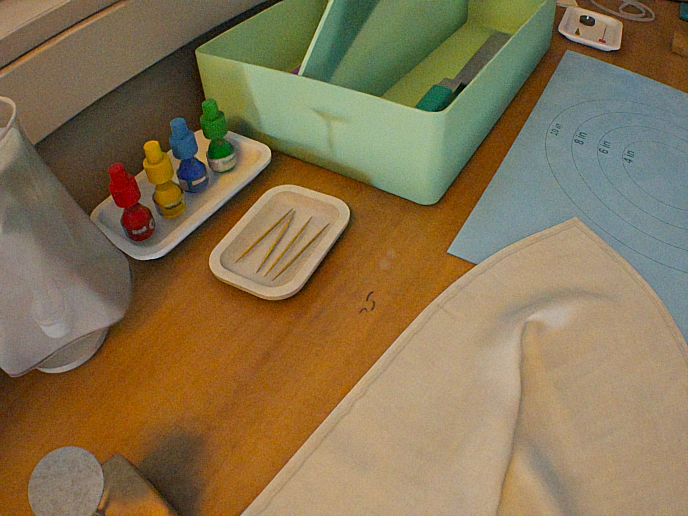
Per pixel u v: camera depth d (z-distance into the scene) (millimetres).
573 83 526
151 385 309
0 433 285
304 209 403
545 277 346
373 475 264
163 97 460
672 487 238
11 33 299
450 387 296
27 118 334
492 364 287
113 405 300
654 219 380
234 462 274
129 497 230
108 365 319
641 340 306
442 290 347
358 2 405
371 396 297
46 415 294
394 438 278
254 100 425
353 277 359
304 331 331
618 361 298
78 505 189
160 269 373
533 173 422
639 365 295
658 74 554
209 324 338
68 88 355
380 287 352
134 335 335
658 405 274
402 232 385
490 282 347
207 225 401
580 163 430
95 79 373
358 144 394
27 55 316
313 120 403
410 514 239
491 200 401
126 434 287
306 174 436
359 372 310
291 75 384
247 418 292
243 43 477
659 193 401
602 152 440
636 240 365
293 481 265
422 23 522
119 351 327
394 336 325
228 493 262
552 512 220
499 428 256
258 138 456
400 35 491
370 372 308
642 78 541
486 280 349
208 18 447
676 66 573
